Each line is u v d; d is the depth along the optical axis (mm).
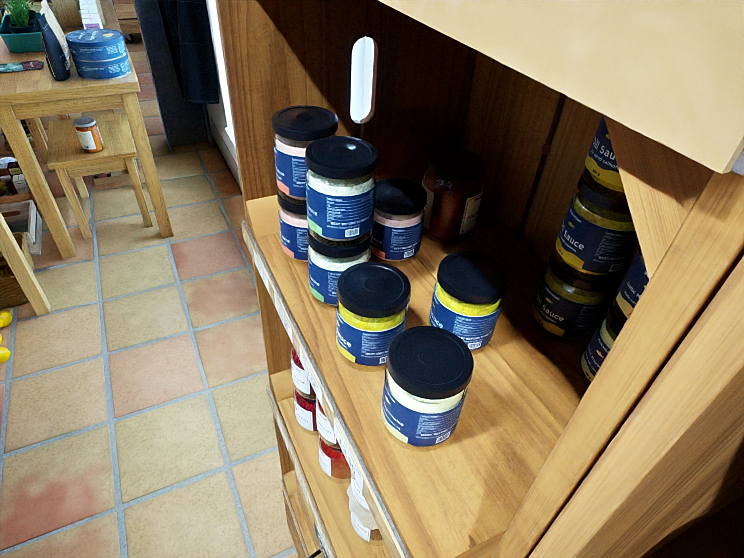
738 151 83
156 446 1506
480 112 642
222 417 1595
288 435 804
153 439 1523
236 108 530
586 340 501
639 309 117
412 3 158
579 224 419
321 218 441
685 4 84
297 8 494
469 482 379
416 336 380
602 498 146
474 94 643
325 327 496
